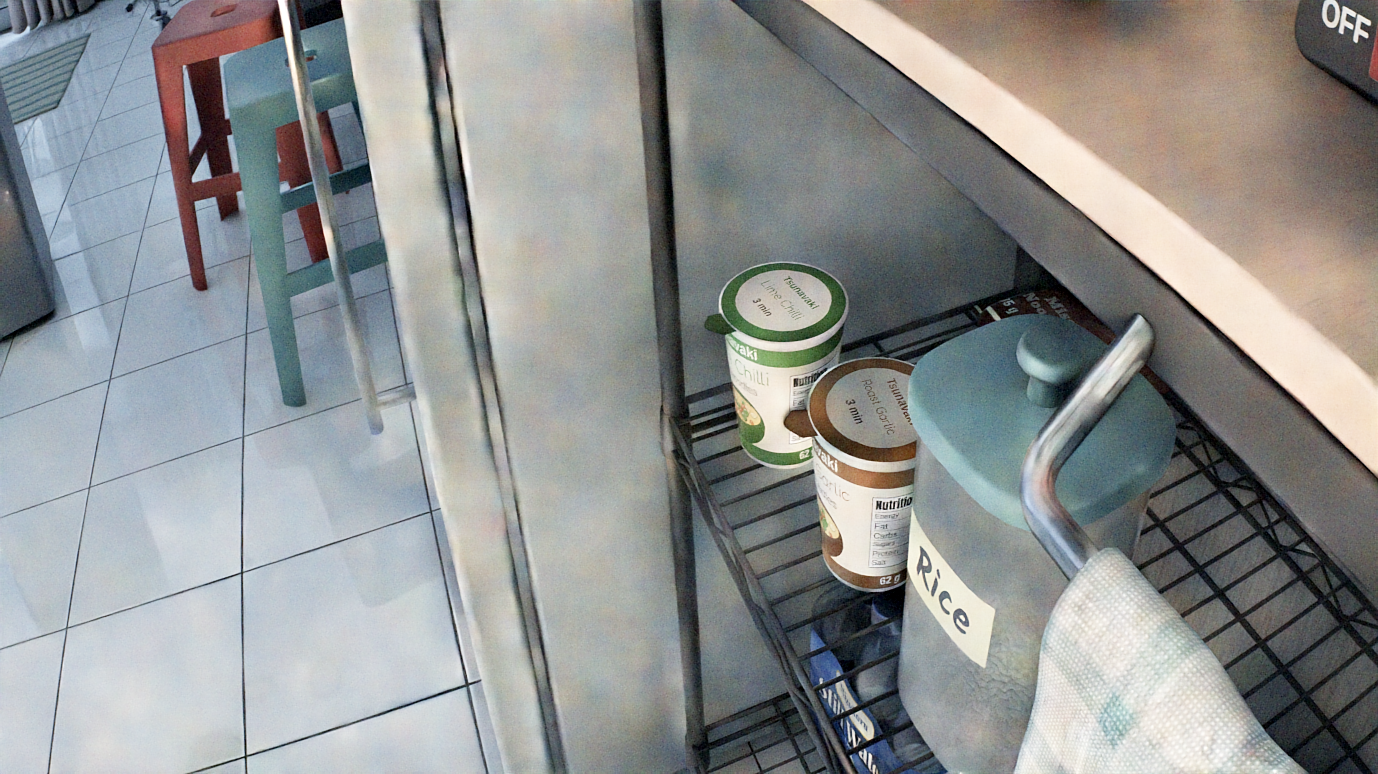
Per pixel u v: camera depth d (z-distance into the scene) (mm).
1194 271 221
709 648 984
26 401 1743
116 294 2016
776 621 619
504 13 638
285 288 1572
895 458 564
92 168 2582
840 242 819
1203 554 767
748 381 686
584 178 713
